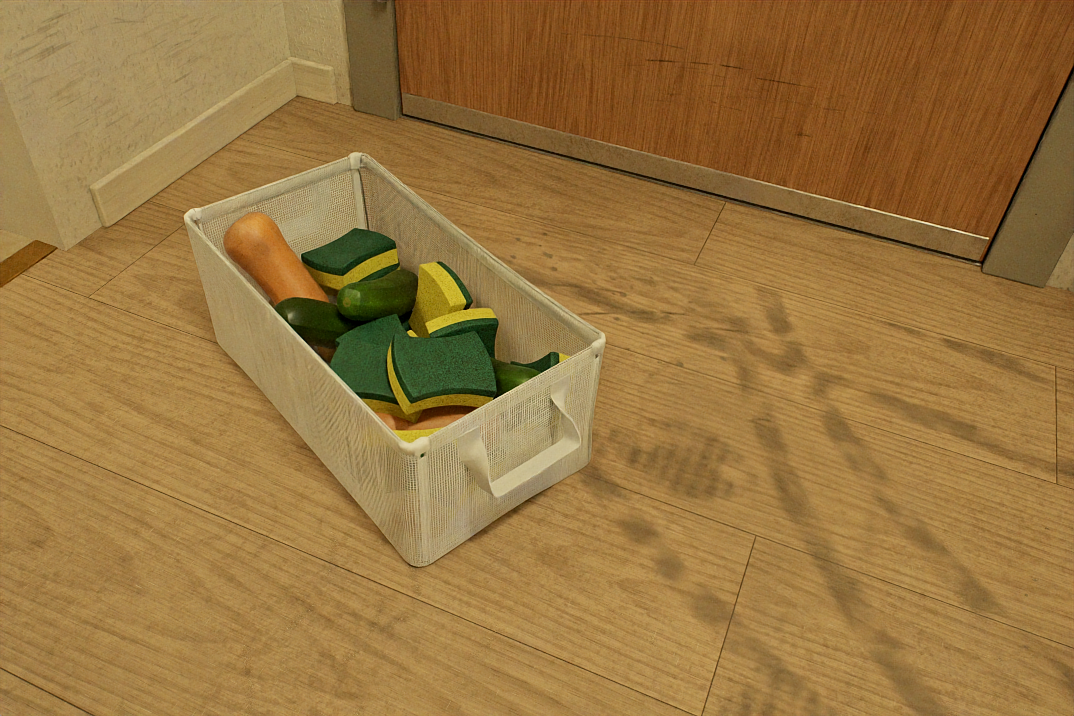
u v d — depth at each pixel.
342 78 1.394
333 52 1.371
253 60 1.330
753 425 0.940
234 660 0.721
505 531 0.826
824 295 1.111
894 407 0.970
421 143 1.343
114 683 0.702
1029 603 0.794
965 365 1.025
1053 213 1.077
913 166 1.125
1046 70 0.999
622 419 0.938
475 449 0.728
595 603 0.774
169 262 1.102
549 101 1.276
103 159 1.121
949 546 0.836
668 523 0.841
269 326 0.816
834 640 0.758
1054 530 0.855
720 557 0.815
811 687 0.726
